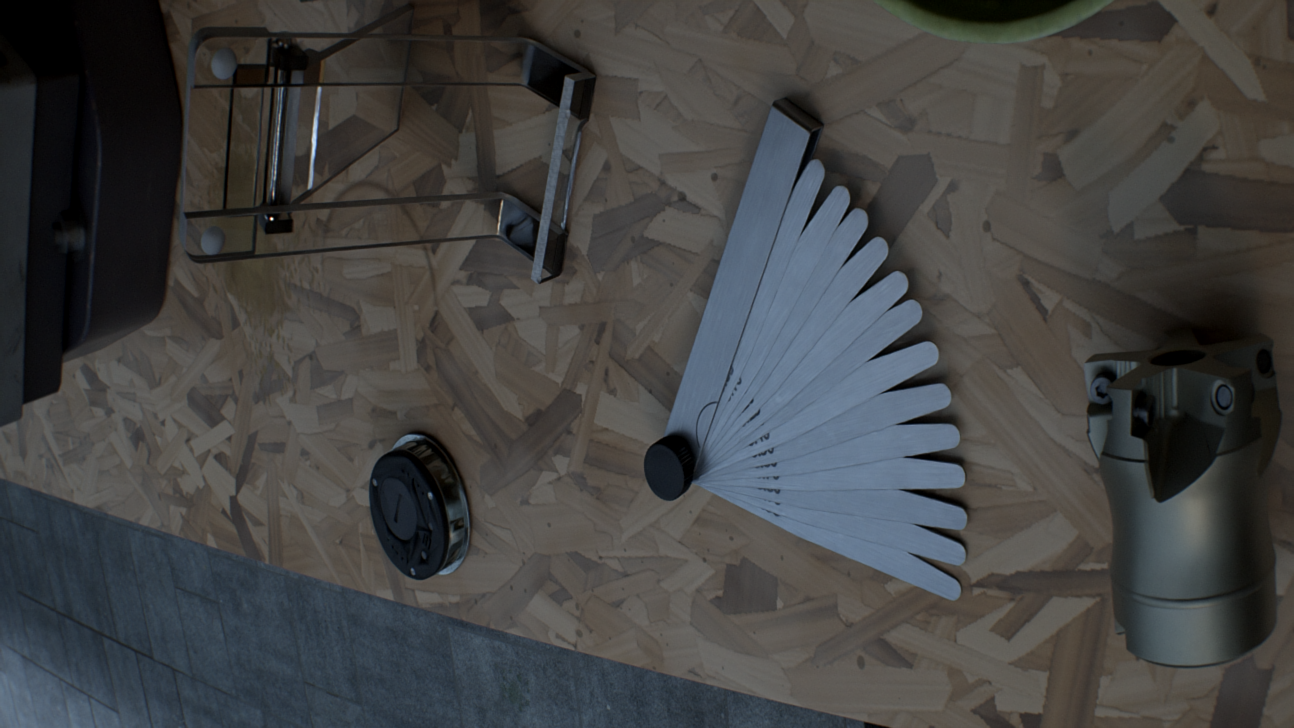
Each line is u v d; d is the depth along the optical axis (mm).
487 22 397
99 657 3005
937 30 217
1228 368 243
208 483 573
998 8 218
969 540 330
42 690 3359
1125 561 264
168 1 512
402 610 2096
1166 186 277
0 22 480
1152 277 284
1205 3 262
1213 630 250
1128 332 290
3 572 3353
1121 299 290
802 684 376
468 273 428
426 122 425
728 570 384
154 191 522
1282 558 277
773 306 345
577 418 410
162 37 514
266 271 504
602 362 398
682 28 352
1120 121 281
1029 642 325
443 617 2027
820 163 326
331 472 505
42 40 483
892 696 356
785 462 356
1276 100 257
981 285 312
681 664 405
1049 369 305
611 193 381
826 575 362
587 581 424
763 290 345
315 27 452
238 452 549
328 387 494
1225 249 271
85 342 536
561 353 408
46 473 702
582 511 418
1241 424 240
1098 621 311
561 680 1879
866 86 320
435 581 477
